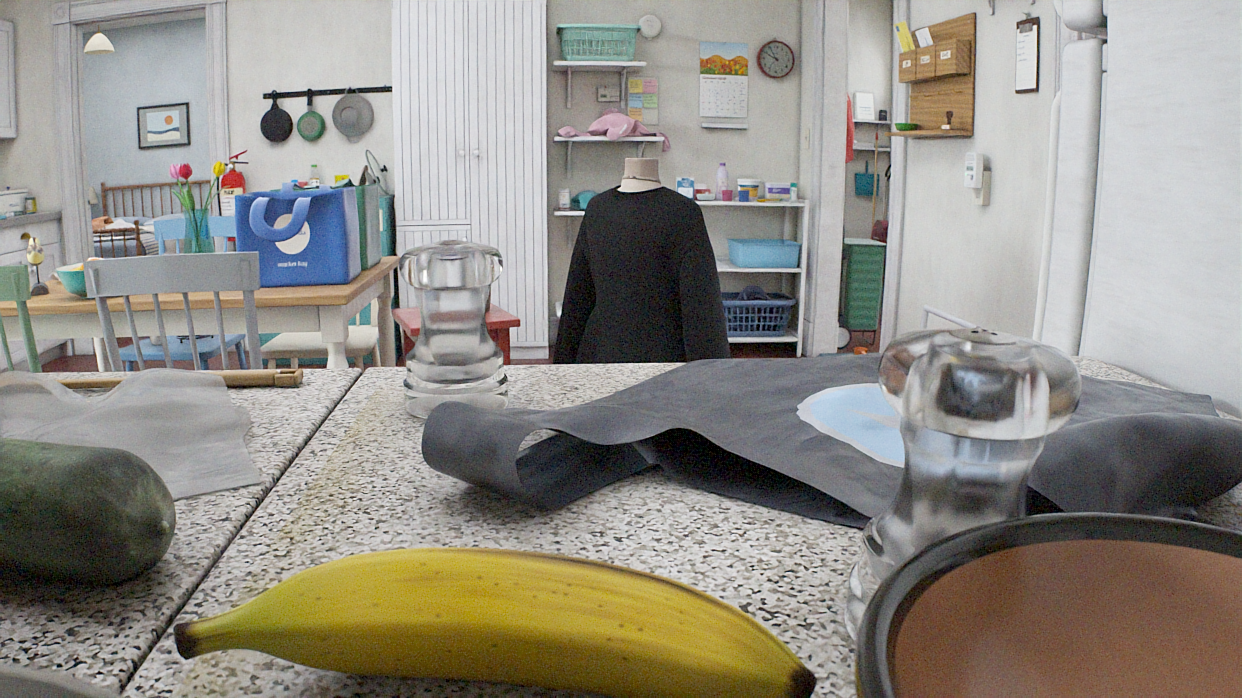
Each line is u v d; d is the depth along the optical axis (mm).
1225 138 457
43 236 4103
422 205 4082
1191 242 504
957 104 2610
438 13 3836
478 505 342
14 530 239
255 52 4127
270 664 224
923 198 2960
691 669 194
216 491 350
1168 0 494
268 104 4208
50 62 4028
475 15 3851
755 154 4449
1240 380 458
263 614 200
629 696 210
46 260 4156
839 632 243
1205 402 461
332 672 222
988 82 2411
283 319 1966
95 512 241
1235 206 455
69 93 4071
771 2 4231
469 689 217
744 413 460
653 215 1972
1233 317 463
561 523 326
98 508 242
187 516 322
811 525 320
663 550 302
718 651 195
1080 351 663
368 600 206
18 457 252
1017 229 2314
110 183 7721
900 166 3110
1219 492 293
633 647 199
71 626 233
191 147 7699
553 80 4282
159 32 7362
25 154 4153
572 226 4495
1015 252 2333
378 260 2478
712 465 383
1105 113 603
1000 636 168
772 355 4413
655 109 4347
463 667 214
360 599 206
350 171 4337
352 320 4112
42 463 249
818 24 3954
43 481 243
